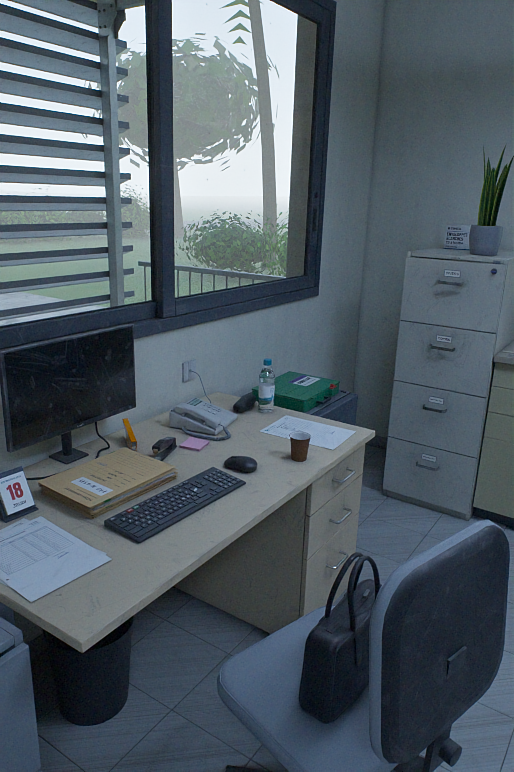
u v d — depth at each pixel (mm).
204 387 2613
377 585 1375
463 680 1198
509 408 2851
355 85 3211
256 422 2310
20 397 1689
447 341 2911
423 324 2960
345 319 3669
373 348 3835
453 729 1868
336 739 1275
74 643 1169
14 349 1644
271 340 3000
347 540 2329
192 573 2389
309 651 1278
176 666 2083
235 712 1384
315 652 1268
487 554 1184
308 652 1281
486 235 2814
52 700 1929
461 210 3344
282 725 1311
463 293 2818
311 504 1986
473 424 2936
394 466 3231
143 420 2296
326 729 1297
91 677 1768
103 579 1347
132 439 1998
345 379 3842
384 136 3487
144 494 1732
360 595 1403
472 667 1215
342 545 2295
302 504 2000
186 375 2481
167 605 2390
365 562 2714
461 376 2915
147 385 2308
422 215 3470
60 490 1650
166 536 1524
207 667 2083
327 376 3614
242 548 2203
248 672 1449
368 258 3714
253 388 2745
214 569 2312
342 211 3365
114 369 1968
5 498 1569
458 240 3151
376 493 3355
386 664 1028
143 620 2302
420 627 1063
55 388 1784
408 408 3108
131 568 1390
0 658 1171
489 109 3150
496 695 2002
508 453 2903
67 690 1791
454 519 3106
